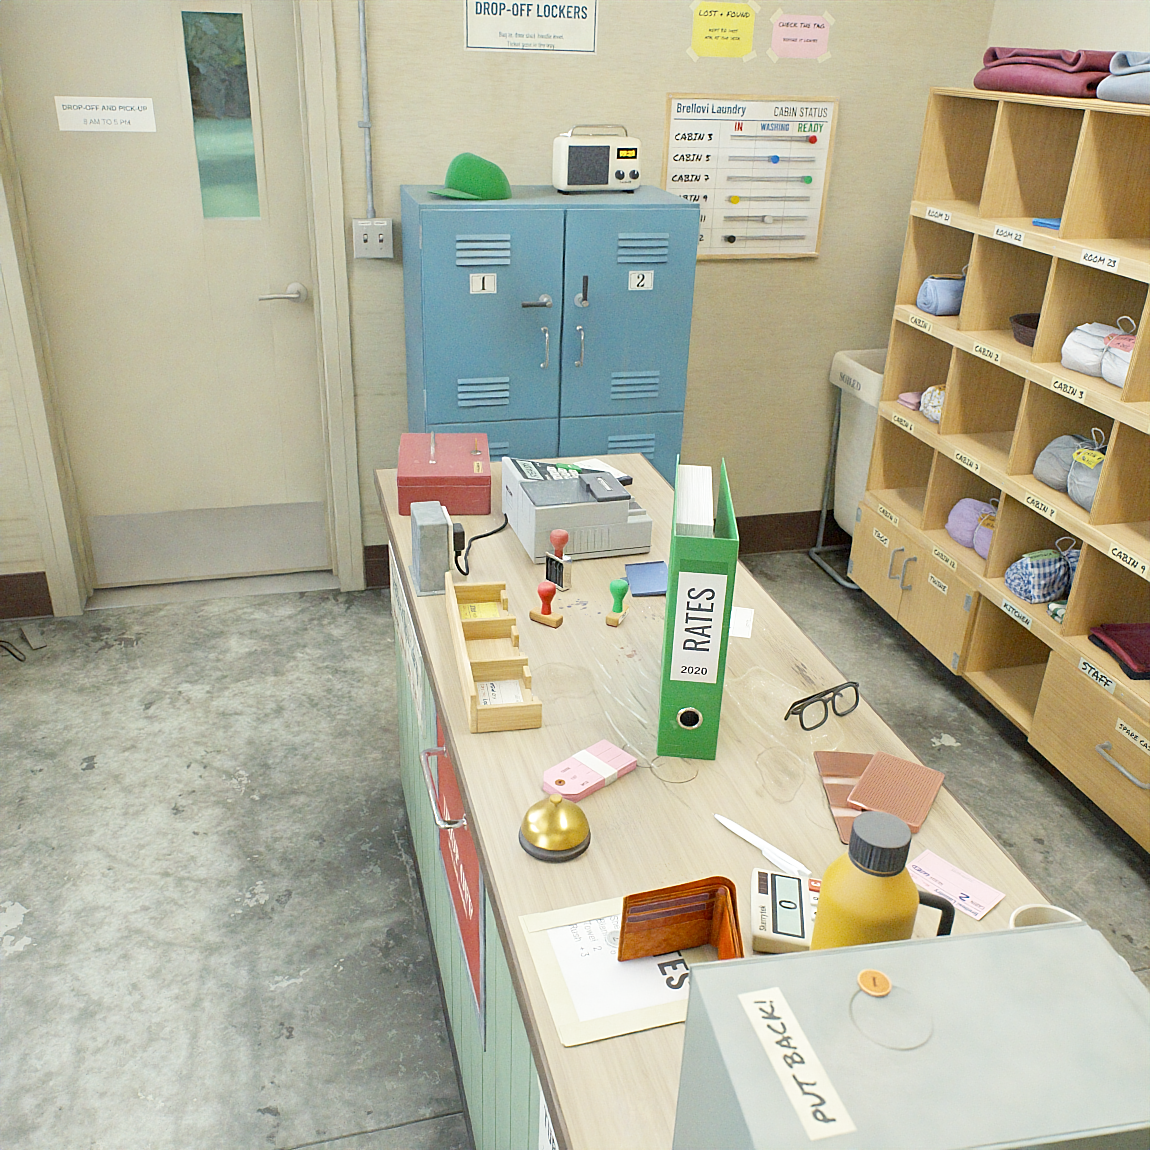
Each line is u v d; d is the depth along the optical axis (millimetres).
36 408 3291
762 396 3927
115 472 3597
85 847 2598
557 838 1244
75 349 3402
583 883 1224
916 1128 706
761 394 3922
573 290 3118
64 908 2418
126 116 3167
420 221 2945
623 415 3327
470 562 1953
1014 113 2894
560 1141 956
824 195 3641
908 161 3688
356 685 3277
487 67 3221
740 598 1863
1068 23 3225
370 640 3520
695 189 3525
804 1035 767
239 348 3530
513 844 1279
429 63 3176
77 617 3589
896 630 3697
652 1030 1046
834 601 3878
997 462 3076
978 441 3235
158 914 2412
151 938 2348
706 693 1397
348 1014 2185
